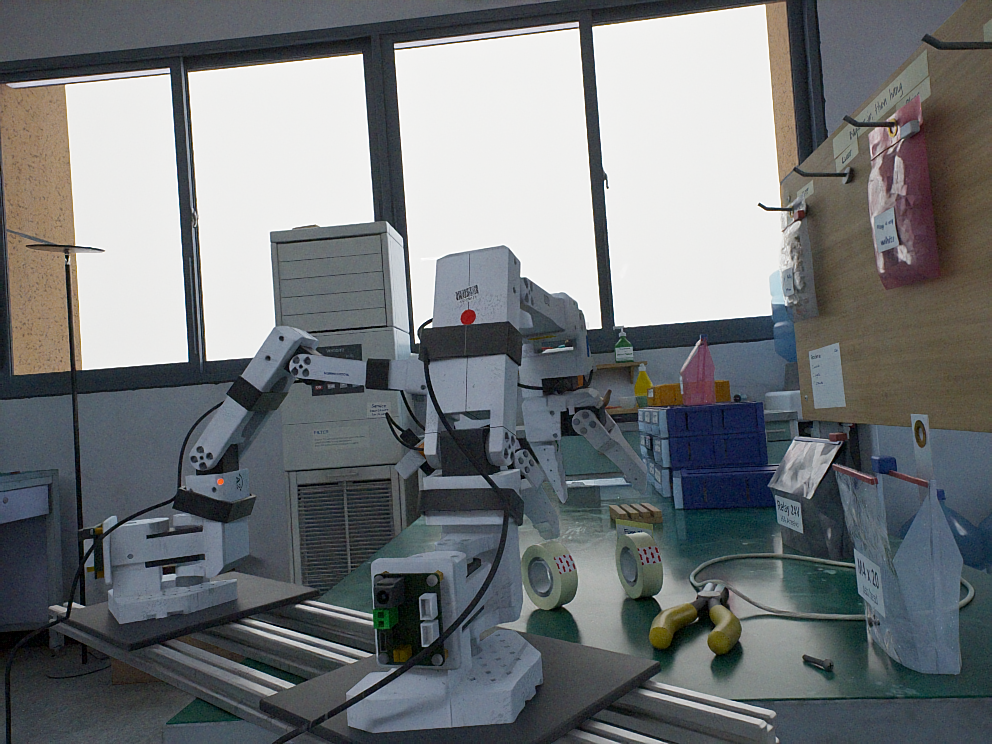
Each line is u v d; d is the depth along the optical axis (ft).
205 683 1.528
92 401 10.850
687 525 3.100
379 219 10.693
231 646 1.815
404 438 2.109
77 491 9.715
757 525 2.994
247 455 10.608
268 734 1.398
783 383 9.959
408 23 10.630
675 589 2.097
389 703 1.104
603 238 10.293
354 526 9.326
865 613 1.647
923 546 1.411
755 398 9.985
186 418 10.711
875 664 1.455
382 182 10.581
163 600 1.889
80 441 10.843
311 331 9.845
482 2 10.535
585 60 10.409
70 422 10.868
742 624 1.747
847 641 1.591
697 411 3.985
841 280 2.633
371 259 9.449
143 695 8.383
